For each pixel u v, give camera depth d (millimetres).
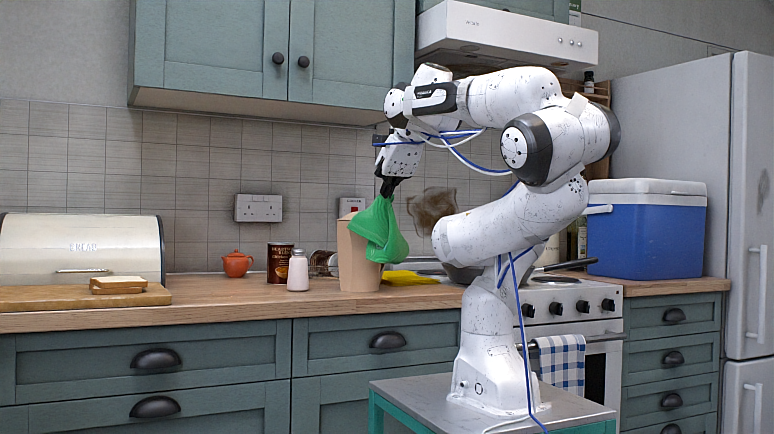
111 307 1211
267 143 1965
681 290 1969
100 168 1744
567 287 1773
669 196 2007
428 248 2243
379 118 1947
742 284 2072
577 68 2054
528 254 1254
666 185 2002
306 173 2026
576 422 1147
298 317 1386
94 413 1214
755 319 2109
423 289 1633
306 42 1692
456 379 1257
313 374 1425
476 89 1119
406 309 1508
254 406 1362
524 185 1079
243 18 1619
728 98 2122
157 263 1507
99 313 1196
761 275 2037
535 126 947
